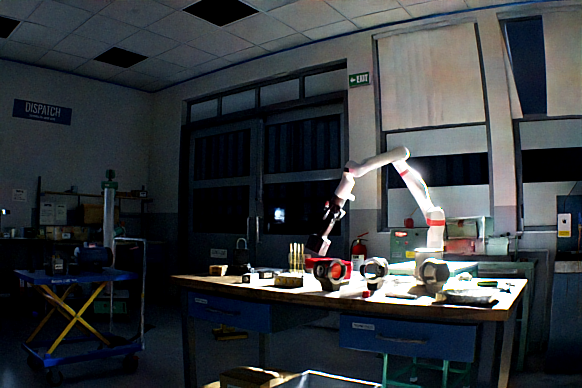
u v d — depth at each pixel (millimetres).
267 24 4225
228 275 2237
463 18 3669
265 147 5169
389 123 4146
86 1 3405
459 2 3503
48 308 4747
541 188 3316
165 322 4628
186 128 5859
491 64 3490
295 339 4095
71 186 5083
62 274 2617
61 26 3833
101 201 5659
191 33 4379
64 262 2612
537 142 3346
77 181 5346
